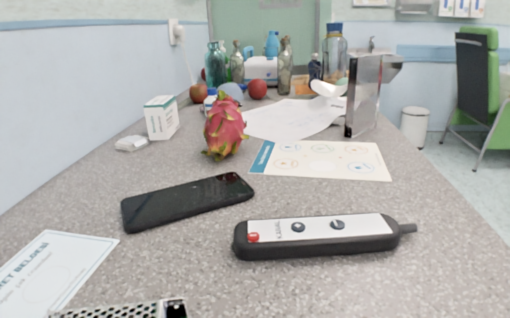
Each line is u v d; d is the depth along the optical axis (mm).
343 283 256
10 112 392
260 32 1492
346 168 459
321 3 1409
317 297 244
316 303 238
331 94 840
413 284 249
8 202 389
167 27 955
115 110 669
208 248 306
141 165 504
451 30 2545
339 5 2578
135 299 247
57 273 273
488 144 2213
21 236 328
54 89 479
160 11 898
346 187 409
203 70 1270
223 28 1501
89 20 559
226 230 332
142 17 784
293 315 229
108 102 641
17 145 406
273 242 281
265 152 531
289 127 658
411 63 2703
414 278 255
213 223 345
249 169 470
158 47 891
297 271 272
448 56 2618
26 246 309
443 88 2757
